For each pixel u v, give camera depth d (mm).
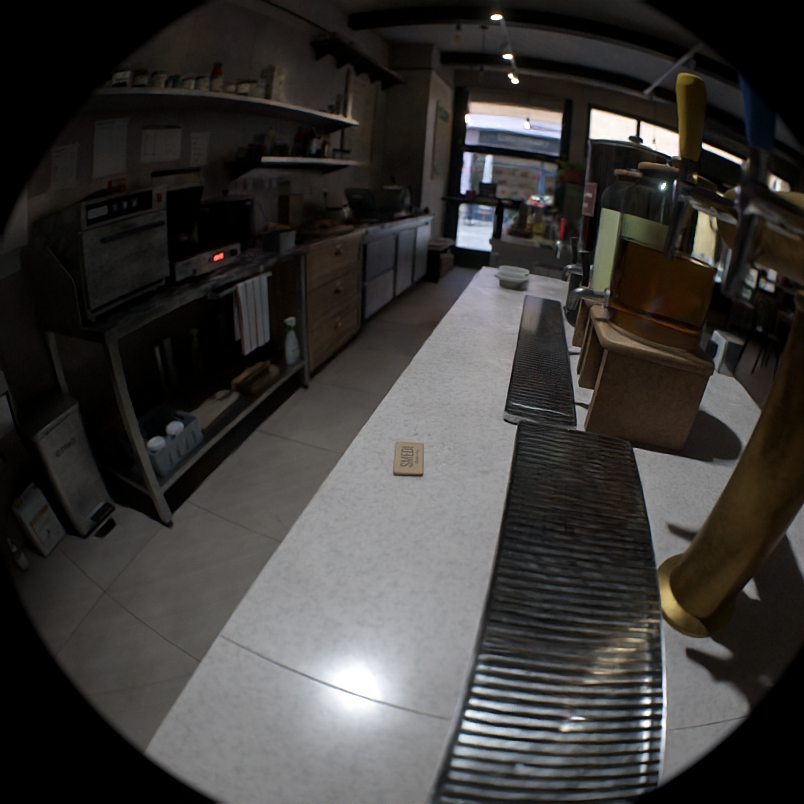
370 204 3381
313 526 403
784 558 342
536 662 276
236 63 1659
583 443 555
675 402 526
